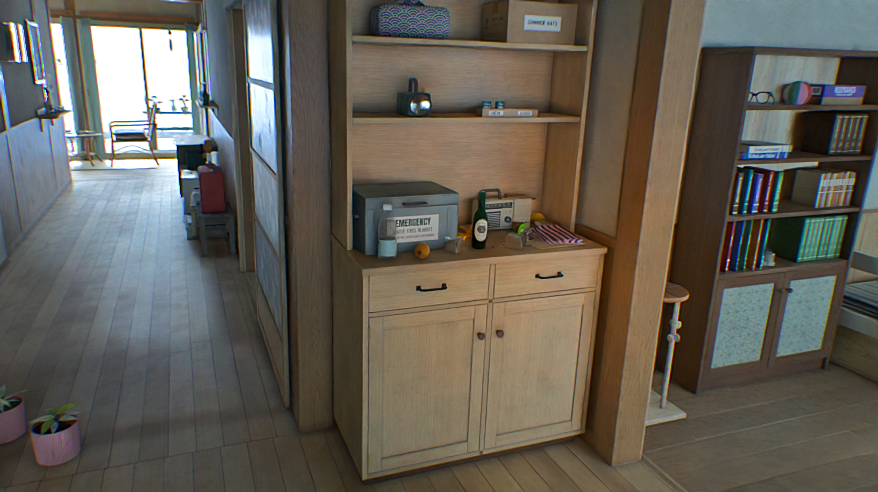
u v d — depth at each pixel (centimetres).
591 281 253.1
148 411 292.4
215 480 246.0
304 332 265.7
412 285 224.1
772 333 331.2
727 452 274.7
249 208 473.8
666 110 223.4
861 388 335.5
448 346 237.5
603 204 255.3
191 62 987.1
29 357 341.5
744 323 322.4
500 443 258.4
